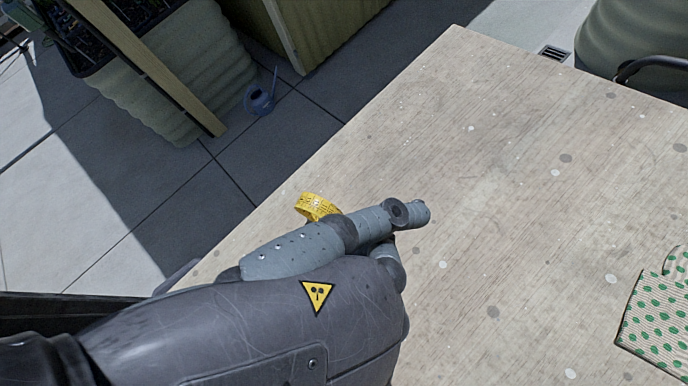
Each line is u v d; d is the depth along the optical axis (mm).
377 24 1749
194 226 1447
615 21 1021
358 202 331
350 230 109
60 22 1200
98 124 2045
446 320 259
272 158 1507
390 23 1723
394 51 1615
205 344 61
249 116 1687
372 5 1664
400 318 98
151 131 1859
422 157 335
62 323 626
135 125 1930
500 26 1499
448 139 336
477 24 1545
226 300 69
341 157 363
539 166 297
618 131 292
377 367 90
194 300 68
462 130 337
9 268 1652
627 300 233
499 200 292
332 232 102
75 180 1842
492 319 251
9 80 2734
